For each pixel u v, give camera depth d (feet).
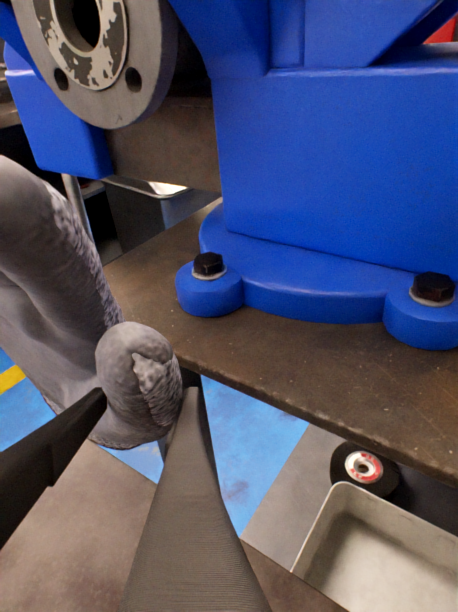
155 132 1.375
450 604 2.379
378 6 0.819
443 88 0.813
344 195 1.037
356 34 0.863
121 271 1.360
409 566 2.547
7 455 0.304
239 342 1.019
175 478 0.271
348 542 2.682
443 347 0.928
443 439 0.754
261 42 0.938
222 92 1.081
